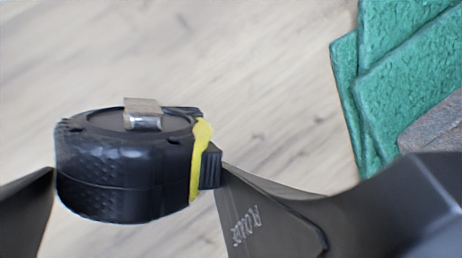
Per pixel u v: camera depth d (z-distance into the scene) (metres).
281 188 0.099
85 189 0.113
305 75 0.196
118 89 0.161
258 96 0.189
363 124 0.210
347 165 0.232
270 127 0.199
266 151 0.204
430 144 0.187
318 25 0.189
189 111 0.162
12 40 0.141
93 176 0.110
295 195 0.088
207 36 0.168
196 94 0.176
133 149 0.109
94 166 0.109
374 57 0.192
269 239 0.091
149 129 0.123
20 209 0.100
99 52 0.153
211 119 0.183
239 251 0.118
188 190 0.125
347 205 0.060
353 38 0.192
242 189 0.111
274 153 0.206
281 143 0.206
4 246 0.093
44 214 0.121
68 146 0.112
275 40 0.182
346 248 0.061
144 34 0.157
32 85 0.148
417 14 0.193
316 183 0.227
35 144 0.156
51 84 0.150
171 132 0.123
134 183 0.111
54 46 0.146
